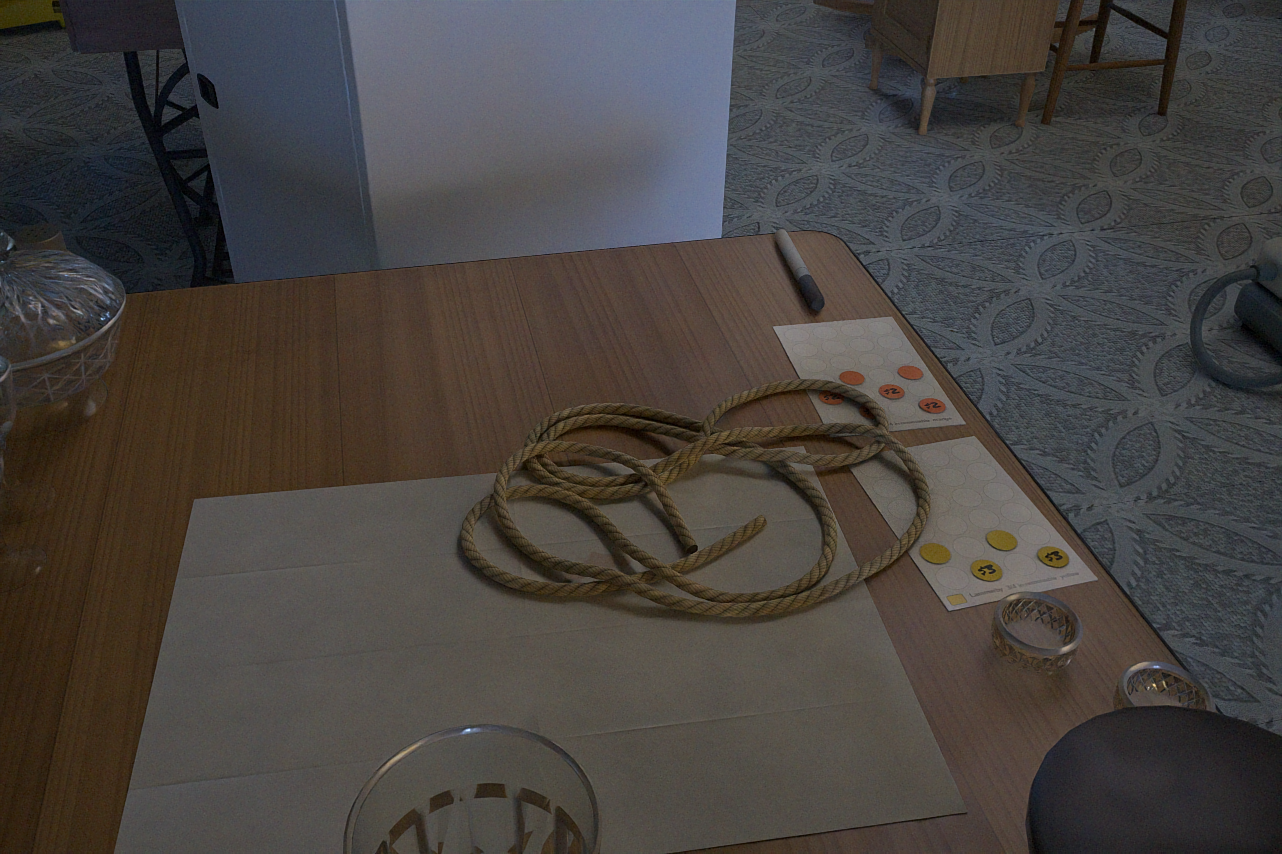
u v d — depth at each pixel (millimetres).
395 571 709
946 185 2946
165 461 792
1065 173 3021
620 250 1051
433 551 724
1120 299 2495
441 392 865
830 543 725
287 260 1490
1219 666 1654
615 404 843
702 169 1499
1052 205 2864
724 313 965
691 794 584
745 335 938
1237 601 1761
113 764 592
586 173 1380
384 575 706
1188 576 1803
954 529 751
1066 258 2641
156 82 1998
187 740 604
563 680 642
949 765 602
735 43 3801
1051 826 458
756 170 2996
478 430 828
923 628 681
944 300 2476
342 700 628
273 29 1254
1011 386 2217
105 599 686
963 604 696
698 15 1374
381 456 801
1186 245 2706
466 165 1267
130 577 701
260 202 1492
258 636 664
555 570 712
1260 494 1969
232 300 966
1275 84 3594
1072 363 2287
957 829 572
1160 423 2130
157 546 723
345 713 620
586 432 828
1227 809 466
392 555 720
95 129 3121
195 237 2103
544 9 1236
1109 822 460
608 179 1406
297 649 656
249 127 1424
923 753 607
